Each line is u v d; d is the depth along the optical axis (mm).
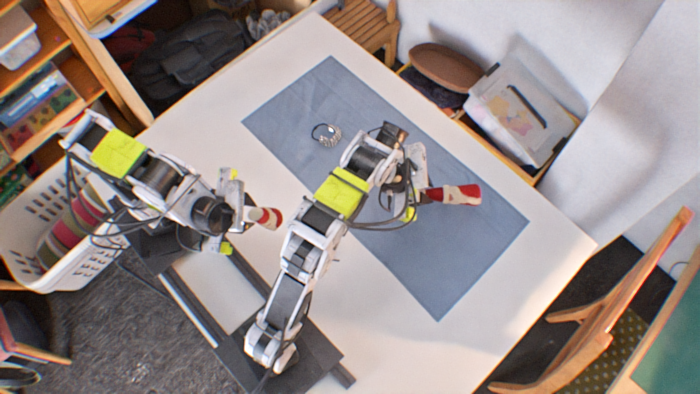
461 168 1247
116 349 1854
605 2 1372
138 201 981
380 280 1127
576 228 1180
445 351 1060
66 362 1797
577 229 1179
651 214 1840
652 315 1915
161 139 1283
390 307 1101
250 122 1303
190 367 1833
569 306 1938
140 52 2037
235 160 1256
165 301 1941
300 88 1350
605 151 1445
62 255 1845
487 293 1114
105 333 1880
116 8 1437
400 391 1024
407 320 1089
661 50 1061
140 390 1790
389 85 1356
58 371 1807
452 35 2024
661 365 1116
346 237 1170
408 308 1100
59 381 1790
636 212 1515
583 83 1670
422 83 1954
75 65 1920
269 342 868
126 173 754
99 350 1850
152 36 1997
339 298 1109
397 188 918
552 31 1613
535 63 1782
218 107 1325
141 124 2161
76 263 1740
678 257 1871
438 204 1205
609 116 1337
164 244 1112
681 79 1070
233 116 1312
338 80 1361
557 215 1195
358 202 834
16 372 1795
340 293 1114
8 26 1456
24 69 1534
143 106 1652
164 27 2262
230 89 1350
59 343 1855
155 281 1975
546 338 1884
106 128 788
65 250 1843
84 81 1882
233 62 1893
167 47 1810
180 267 1136
